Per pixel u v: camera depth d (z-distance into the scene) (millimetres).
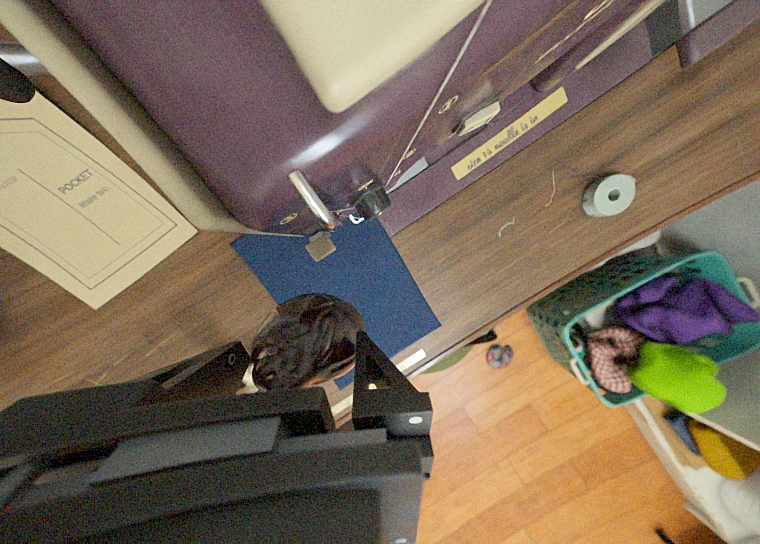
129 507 58
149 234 302
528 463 1326
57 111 277
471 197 325
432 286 342
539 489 1355
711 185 346
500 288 350
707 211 907
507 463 1318
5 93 121
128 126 82
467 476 1314
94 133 286
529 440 1305
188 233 305
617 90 318
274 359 119
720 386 801
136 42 75
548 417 1291
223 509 59
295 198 91
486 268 343
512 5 78
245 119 76
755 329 967
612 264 1128
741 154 342
